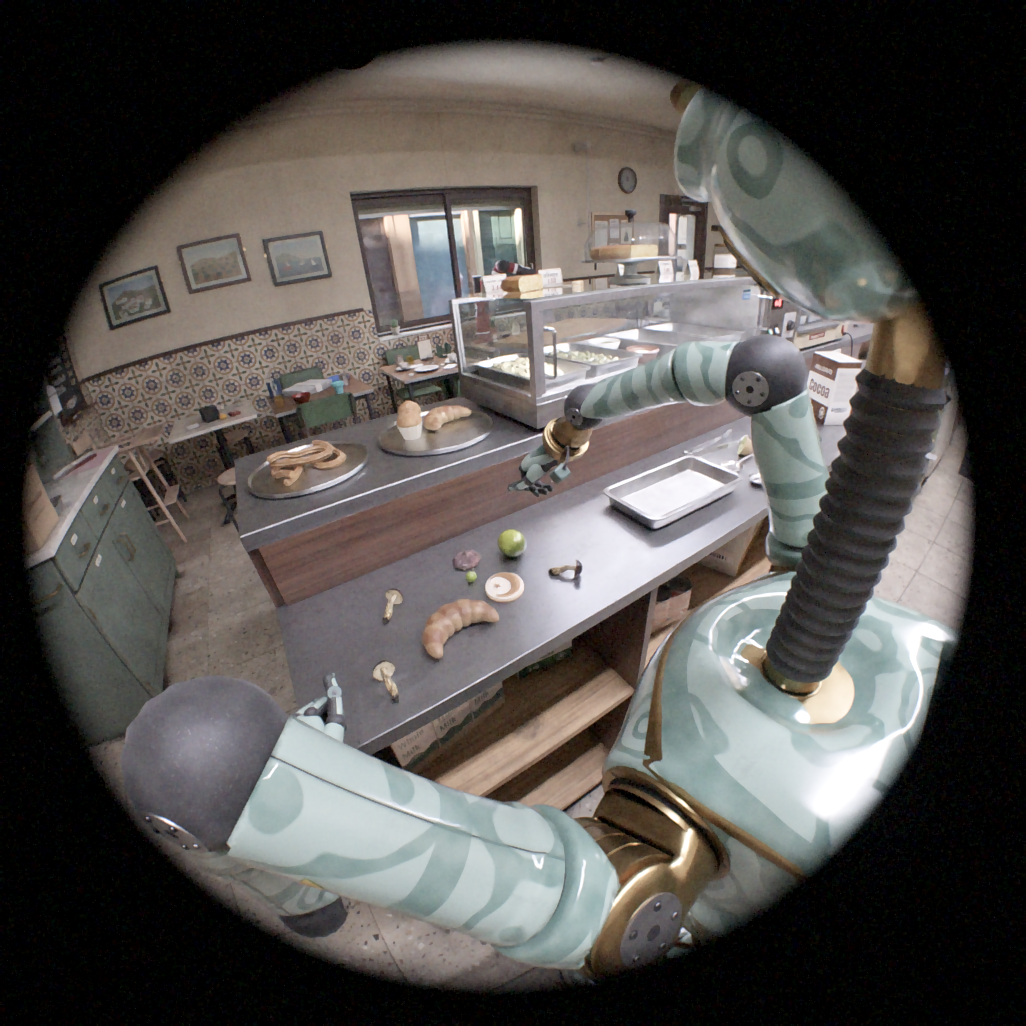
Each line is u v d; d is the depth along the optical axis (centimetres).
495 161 371.0
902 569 188.5
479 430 100.3
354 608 78.4
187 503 338.3
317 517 76.4
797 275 13.1
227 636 198.9
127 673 142.7
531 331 84.9
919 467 16.2
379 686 62.9
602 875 17.8
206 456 351.9
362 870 14.5
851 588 20.1
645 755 24.4
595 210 448.6
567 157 404.1
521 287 96.7
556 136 387.8
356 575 86.0
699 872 20.1
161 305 286.4
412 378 306.7
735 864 20.4
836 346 163.0
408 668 65.4
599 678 104.1
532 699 101.0
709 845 20.9
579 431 53.0
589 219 431.2
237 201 283.7
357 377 395.4
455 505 91.9
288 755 15.2
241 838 13.2
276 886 19.7
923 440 15.6
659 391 40.6
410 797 17.0
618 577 78.7
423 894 15.2
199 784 12.7
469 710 92.3
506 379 107.7
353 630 73.5
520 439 94.9
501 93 314.6
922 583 177.8
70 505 139.4
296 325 348.2
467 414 107.1
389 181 334.5
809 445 33.5
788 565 38.7
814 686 25.0
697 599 123.4
